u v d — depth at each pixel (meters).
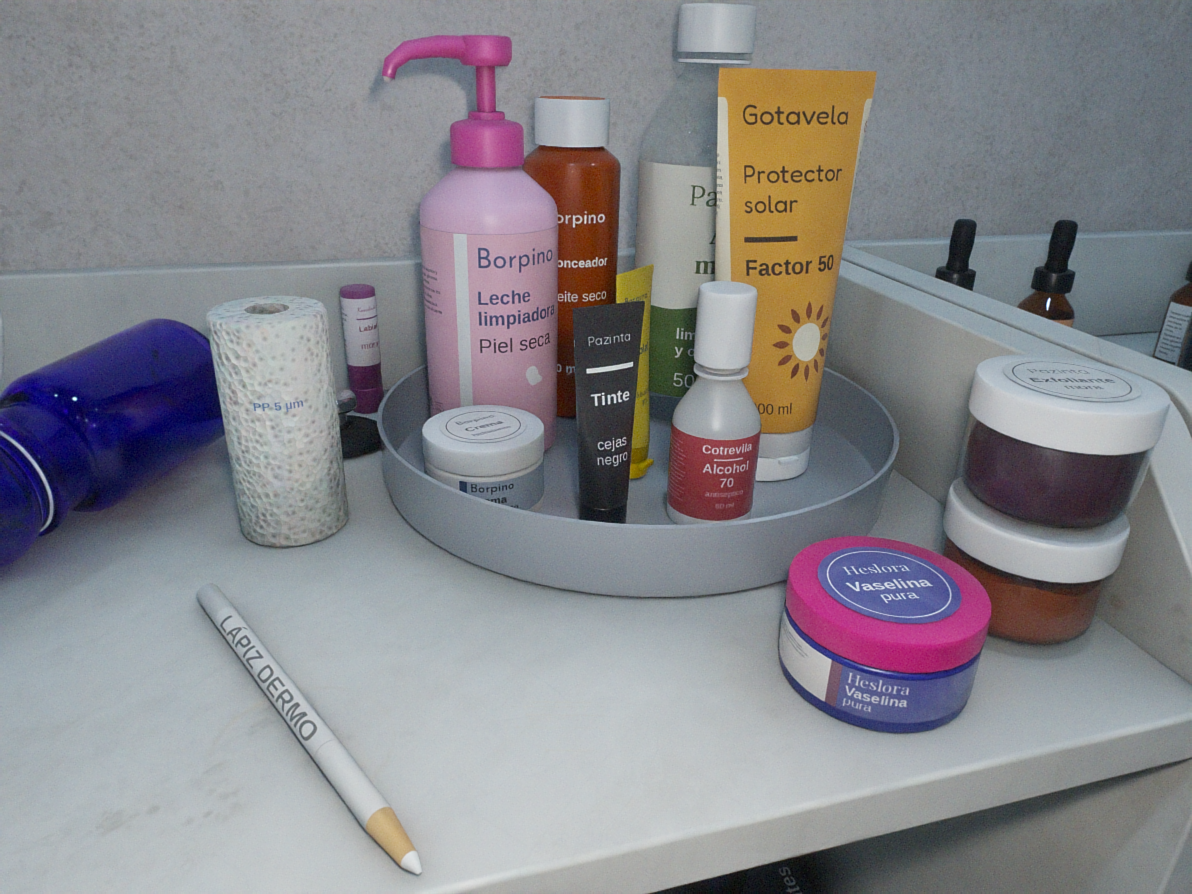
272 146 0.459
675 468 0.351
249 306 0.326
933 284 0.440
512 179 0.370
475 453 0.337
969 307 0.402
